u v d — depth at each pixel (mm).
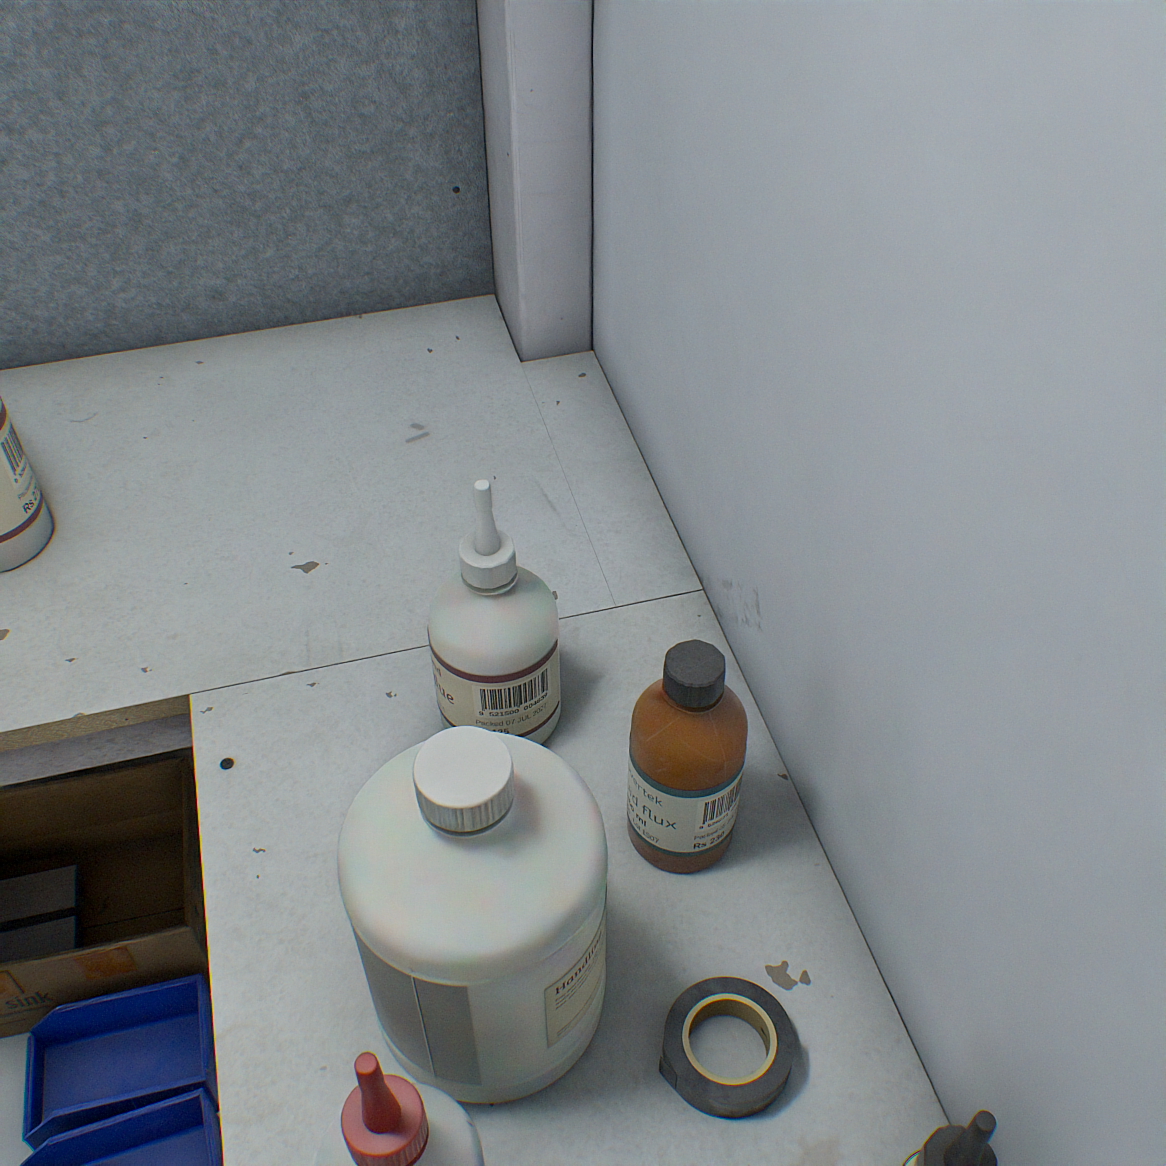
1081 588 412
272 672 804
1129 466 375
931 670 534
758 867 706
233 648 817
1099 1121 469
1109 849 426
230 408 986
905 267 486
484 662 690
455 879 511
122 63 880
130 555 876
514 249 964
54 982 1182
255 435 964
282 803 736
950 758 532
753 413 689
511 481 927
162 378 1012
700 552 845
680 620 833
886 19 463
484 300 1086
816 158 546
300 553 877
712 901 692
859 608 597
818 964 666
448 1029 552
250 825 726
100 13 853
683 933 679
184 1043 1226
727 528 776
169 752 1401
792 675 710
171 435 964
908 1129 608
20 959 1151
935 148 447
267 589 853
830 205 541
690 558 873
